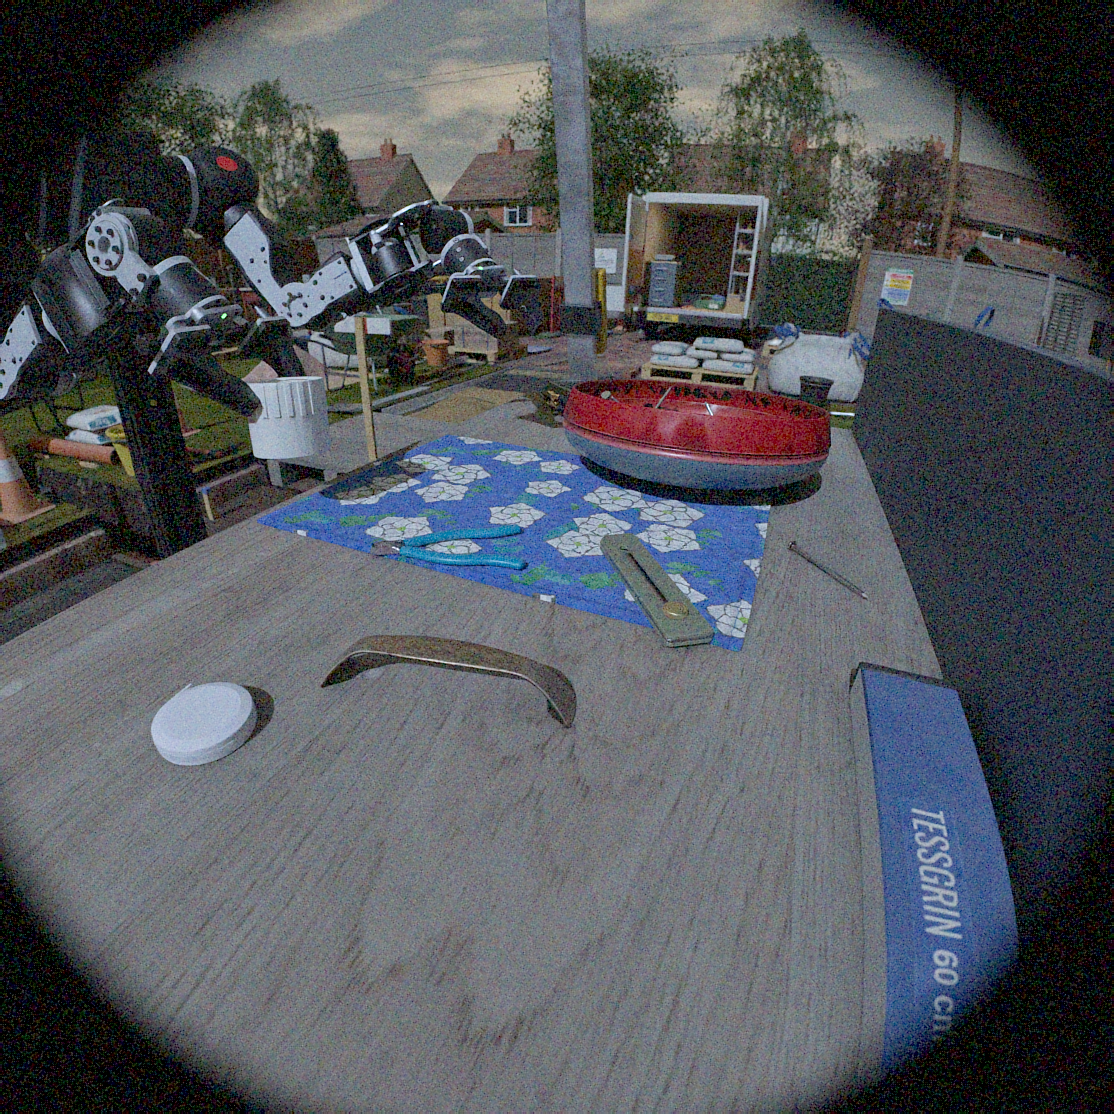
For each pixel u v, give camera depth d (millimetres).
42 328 457
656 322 9241
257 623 361
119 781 240
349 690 307
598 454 549
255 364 6412
